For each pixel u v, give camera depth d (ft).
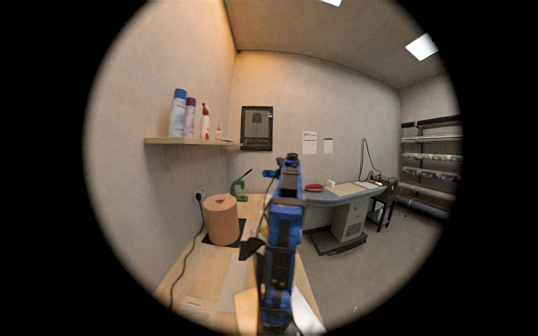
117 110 0.494
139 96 0.703
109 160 0.444
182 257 1.019
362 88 4.633
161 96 1.015
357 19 1.988
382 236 3.067
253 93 4.107
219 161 3.306
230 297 0.657
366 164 4.645
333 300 1.367
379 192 3.074
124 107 0.559
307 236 4.191
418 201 3.292
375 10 1.471
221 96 3.179
